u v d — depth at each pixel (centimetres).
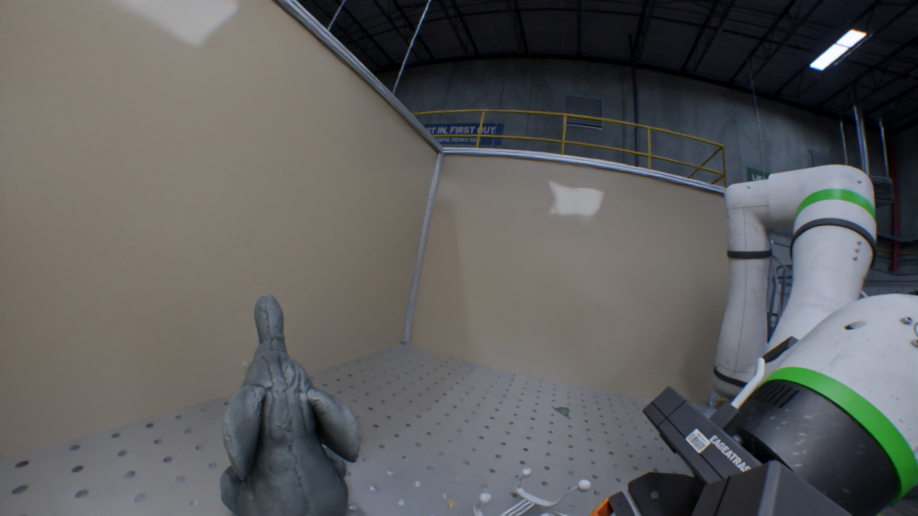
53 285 14.3
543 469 44.2
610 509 15.0
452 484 37.6
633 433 58.6
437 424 57.8
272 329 30.1
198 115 28.4
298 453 21.2
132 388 23.3
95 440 16.7
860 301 9.4
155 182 25.0
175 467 20.5
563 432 59.4
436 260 112.4
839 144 419.7
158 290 27.8
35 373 12.3
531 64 776.6
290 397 23.1
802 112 465.8
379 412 56.3
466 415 63.3
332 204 65.3
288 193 51.7
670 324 83.9
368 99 66.9
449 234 111.3
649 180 88.3
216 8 23.6
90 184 16.8
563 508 33.2
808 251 22.1
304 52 43.0
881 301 8.0
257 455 19.2
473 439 52.9
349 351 81.0
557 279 97.9
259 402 20.0
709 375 76.8
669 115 635.2
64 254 15.2
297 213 55.3
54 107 11.5
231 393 41.9
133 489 14.8
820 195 23.0
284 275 54.7
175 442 24.1
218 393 38.9
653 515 11.6
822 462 6.1
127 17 14.5
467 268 108.3
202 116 29.1
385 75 963.3
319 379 63.4
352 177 70.0
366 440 44.7
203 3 21.6
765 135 522.4
